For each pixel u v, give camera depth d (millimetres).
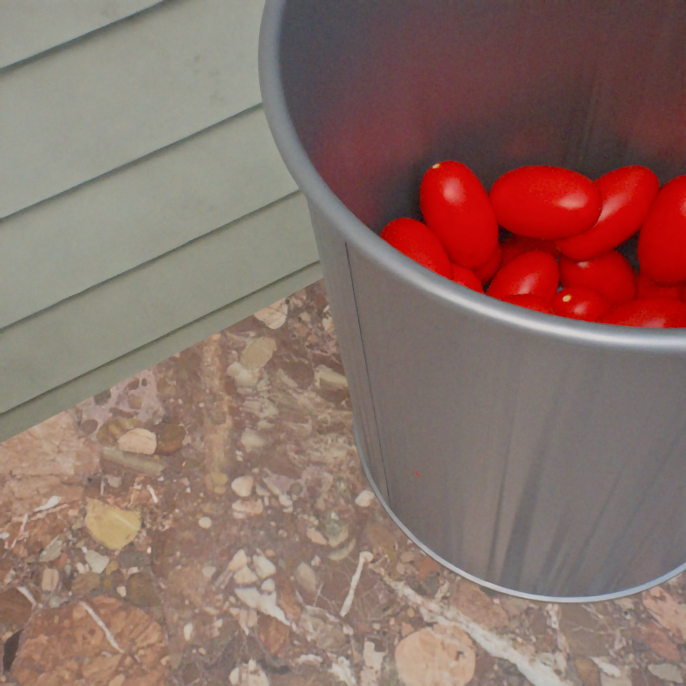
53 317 861
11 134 674
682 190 490
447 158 526
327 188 277
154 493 575
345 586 533
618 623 508
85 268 815
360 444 571
